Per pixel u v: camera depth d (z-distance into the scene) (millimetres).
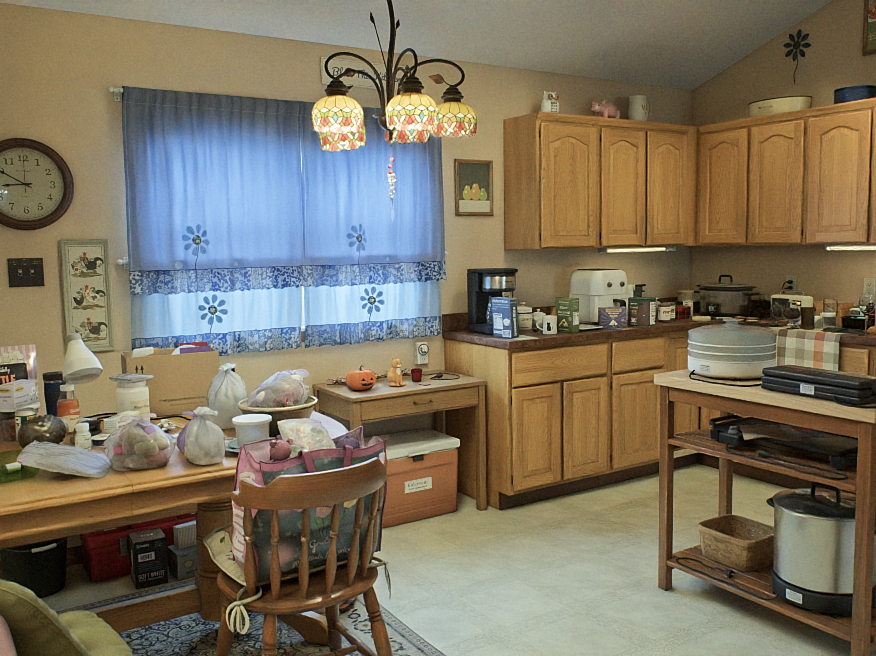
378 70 4289
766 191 4814
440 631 2983
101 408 3686
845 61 4691
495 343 4219
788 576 2847
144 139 3626
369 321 4337
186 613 2905
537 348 4265
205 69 3823
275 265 3993
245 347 3980
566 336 4326
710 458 5051
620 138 4843
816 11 4818
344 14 3915
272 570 2180
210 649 2863
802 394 2733
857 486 2569
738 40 5005
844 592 2749
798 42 4913
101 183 3615
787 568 2849
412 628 3010
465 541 3873
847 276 4769
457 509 4338
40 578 3308
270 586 2322
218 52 3849
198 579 2928
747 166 4935
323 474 2128
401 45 4297
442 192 4472
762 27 4896
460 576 3469
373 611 2374
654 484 4718
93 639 1874
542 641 2895
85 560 3567
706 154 5158
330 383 4231
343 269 4187
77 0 3435
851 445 2849
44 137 3479
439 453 4202
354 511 2391
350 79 4207
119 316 3698
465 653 2820
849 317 4483
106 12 3551
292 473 2266
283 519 2264
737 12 4652
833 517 2732
